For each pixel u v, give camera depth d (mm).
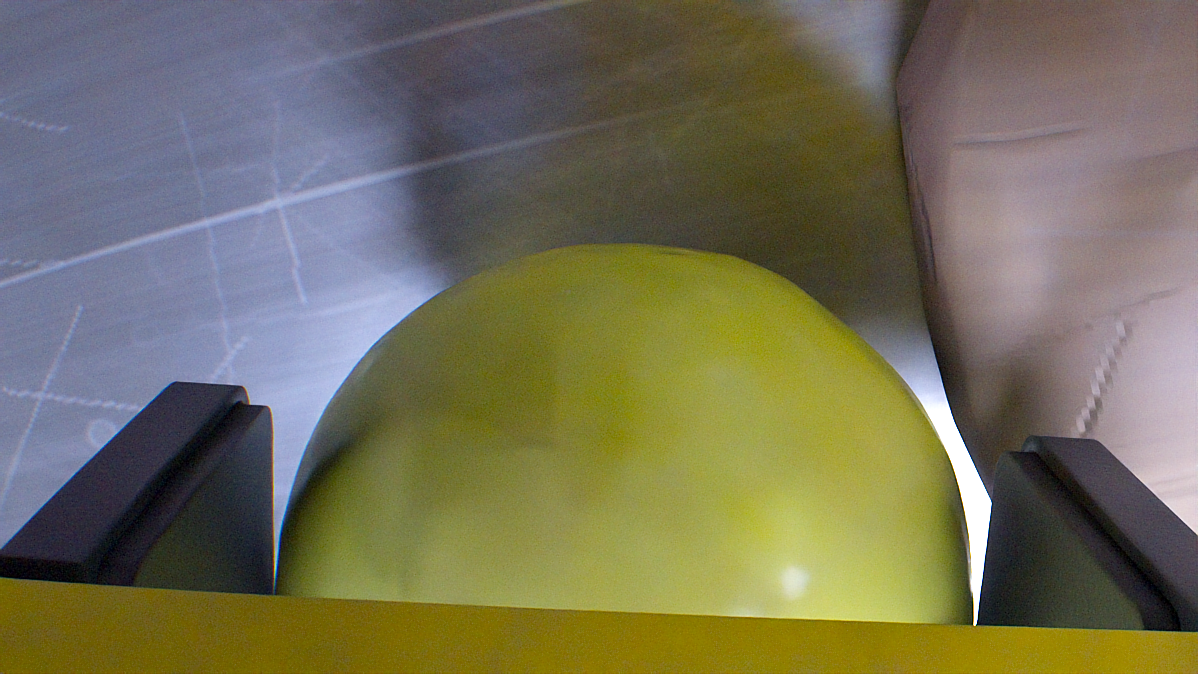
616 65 136
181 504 80
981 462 133
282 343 139
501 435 94
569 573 89
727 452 97
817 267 146
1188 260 122
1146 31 114
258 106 131
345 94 132
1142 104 116
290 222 135
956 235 121
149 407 93
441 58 133
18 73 125
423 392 97
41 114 127
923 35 120
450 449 94
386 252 138
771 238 144
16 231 130
